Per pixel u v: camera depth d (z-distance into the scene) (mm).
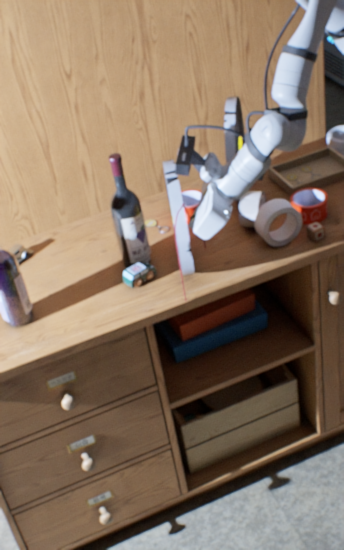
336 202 2034
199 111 2299
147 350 1841
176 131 2304
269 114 1551
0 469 1854
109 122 2204
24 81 2047
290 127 1550
